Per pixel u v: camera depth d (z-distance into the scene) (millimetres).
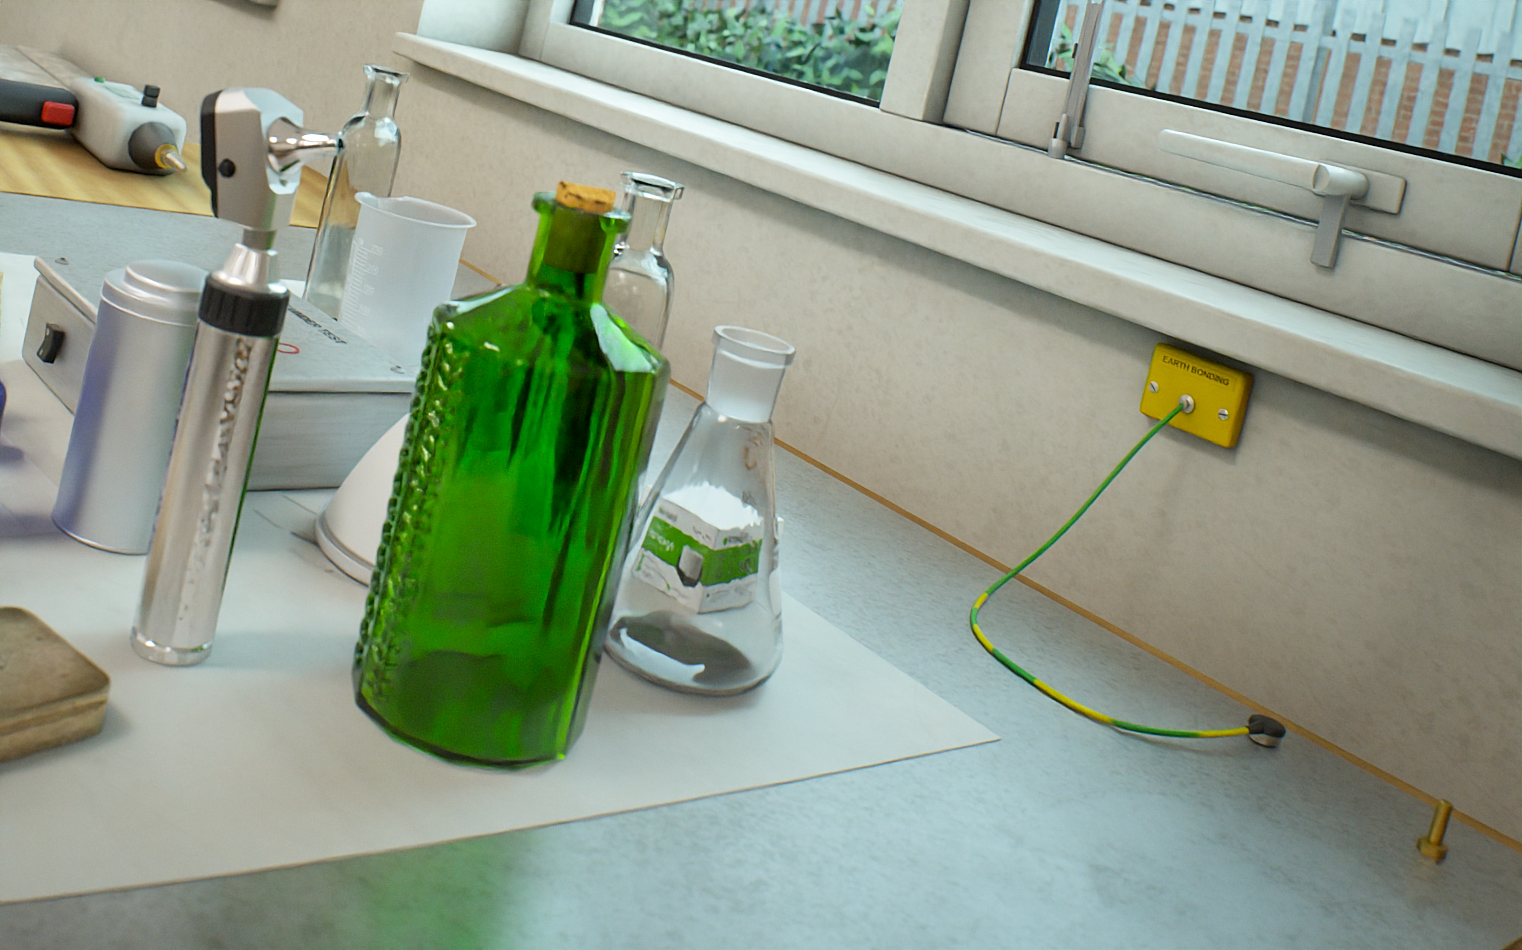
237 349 495
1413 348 803
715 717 554
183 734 456
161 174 1384
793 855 468
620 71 1557
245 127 497
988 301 955
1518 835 638
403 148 1626
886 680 623
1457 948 480
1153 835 529
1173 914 474
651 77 1512
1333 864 530
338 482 700
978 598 745
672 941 407
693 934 413
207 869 390
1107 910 470
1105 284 853
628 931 408
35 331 761
